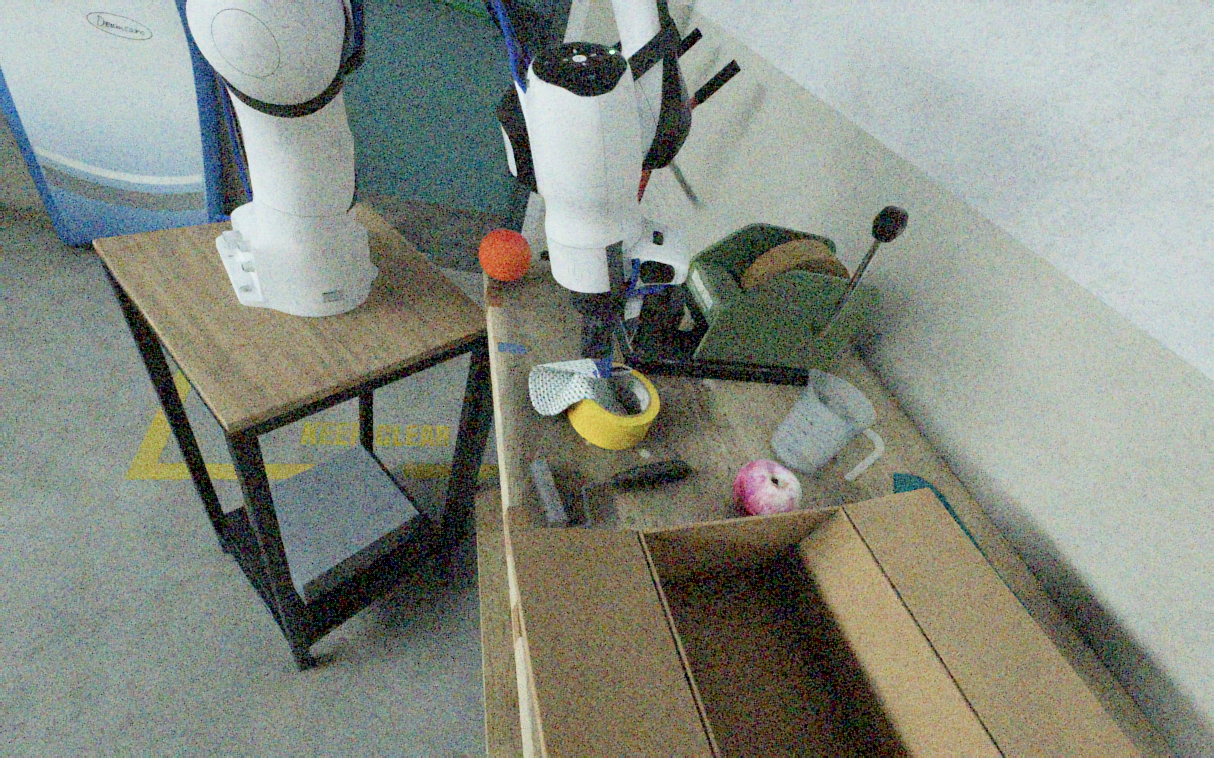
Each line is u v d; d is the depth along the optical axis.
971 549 0.471
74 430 1.301
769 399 0.792
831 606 0.487
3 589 1.042
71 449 1.268
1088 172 0.674
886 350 0.942
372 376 0.653
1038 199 0.726
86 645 1.022
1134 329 0.621
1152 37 0.622
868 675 0.449
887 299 0.947
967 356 0.804
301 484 1.130
